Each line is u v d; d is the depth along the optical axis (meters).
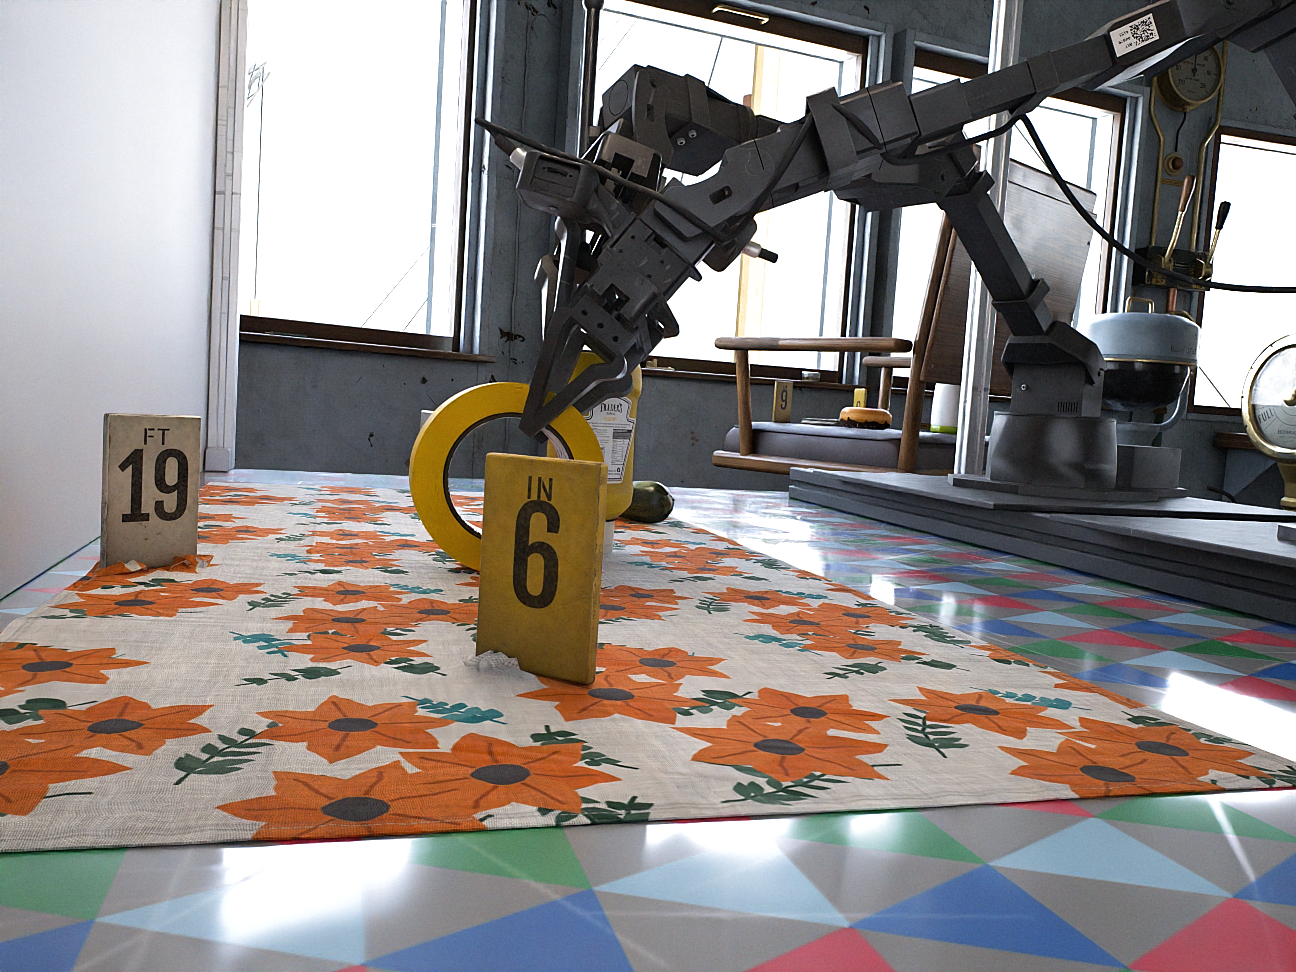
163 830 0.271
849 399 2.967
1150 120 3.407
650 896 0.254
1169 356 2.711
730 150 0.678
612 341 0.649
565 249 0.729
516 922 0.238
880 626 0.593
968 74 3.076
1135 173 3.309
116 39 0.727
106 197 0.717
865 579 0.771
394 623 0.522
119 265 0.767
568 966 0.221
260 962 0.215
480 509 1.059
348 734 0.355
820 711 0.418
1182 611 0.720
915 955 0.234
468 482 1.374
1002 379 2.133
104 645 0.448
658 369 2.700
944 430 2.296
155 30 0.868
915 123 0.659
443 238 2.515
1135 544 0.824
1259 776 0.372
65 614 0.499
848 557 0.884
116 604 0.527
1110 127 3.360
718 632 0.552
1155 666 0.543
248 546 0.724
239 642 0.468
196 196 1.142
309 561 0.688
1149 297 3.466
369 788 0.308
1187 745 0.404
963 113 0.682
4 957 0.210
